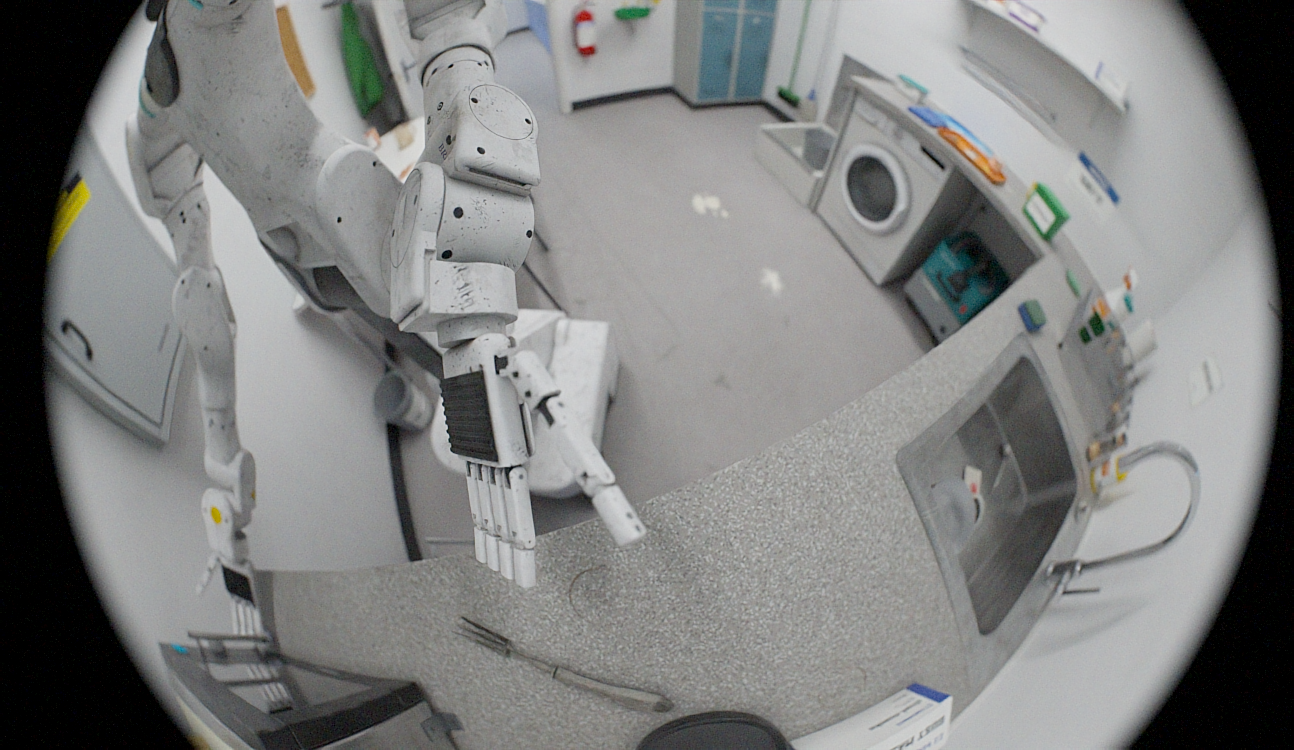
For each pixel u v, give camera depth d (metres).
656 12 1.989
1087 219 0.616
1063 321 0.514
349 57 0.877
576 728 0.216
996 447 0.535
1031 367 0.458
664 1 1.910
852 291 1.664
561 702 0.236
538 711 0.224
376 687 0.157
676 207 1.919
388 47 0.913
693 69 2.233
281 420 0.561
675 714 0.234
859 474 0.378
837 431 0.406
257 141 0.120
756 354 1.482
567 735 0.208
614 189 1.998
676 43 2.248
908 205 1.264
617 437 1.306
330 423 0.805
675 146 2.255
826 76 1.853
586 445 0.177
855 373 1.441
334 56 0.799
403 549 0.922
